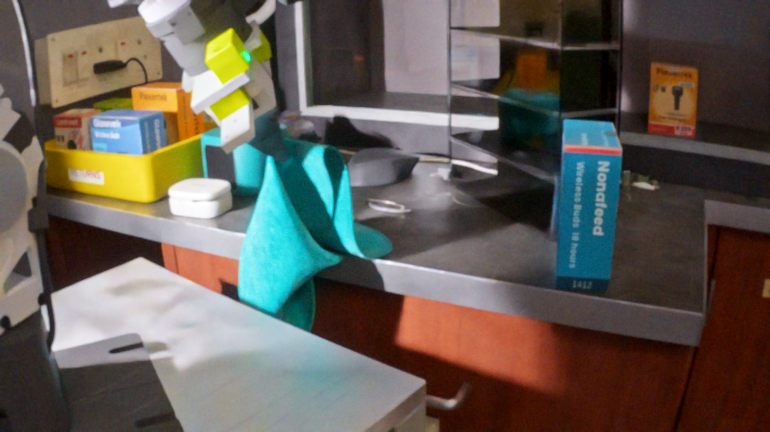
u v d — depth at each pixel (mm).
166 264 659
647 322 427
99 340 399
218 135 669
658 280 462
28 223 285
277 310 487
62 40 711
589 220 434
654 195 650
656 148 682
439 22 966
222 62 380
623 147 700
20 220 281
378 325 554
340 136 866
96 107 790
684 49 810
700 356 699
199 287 500
